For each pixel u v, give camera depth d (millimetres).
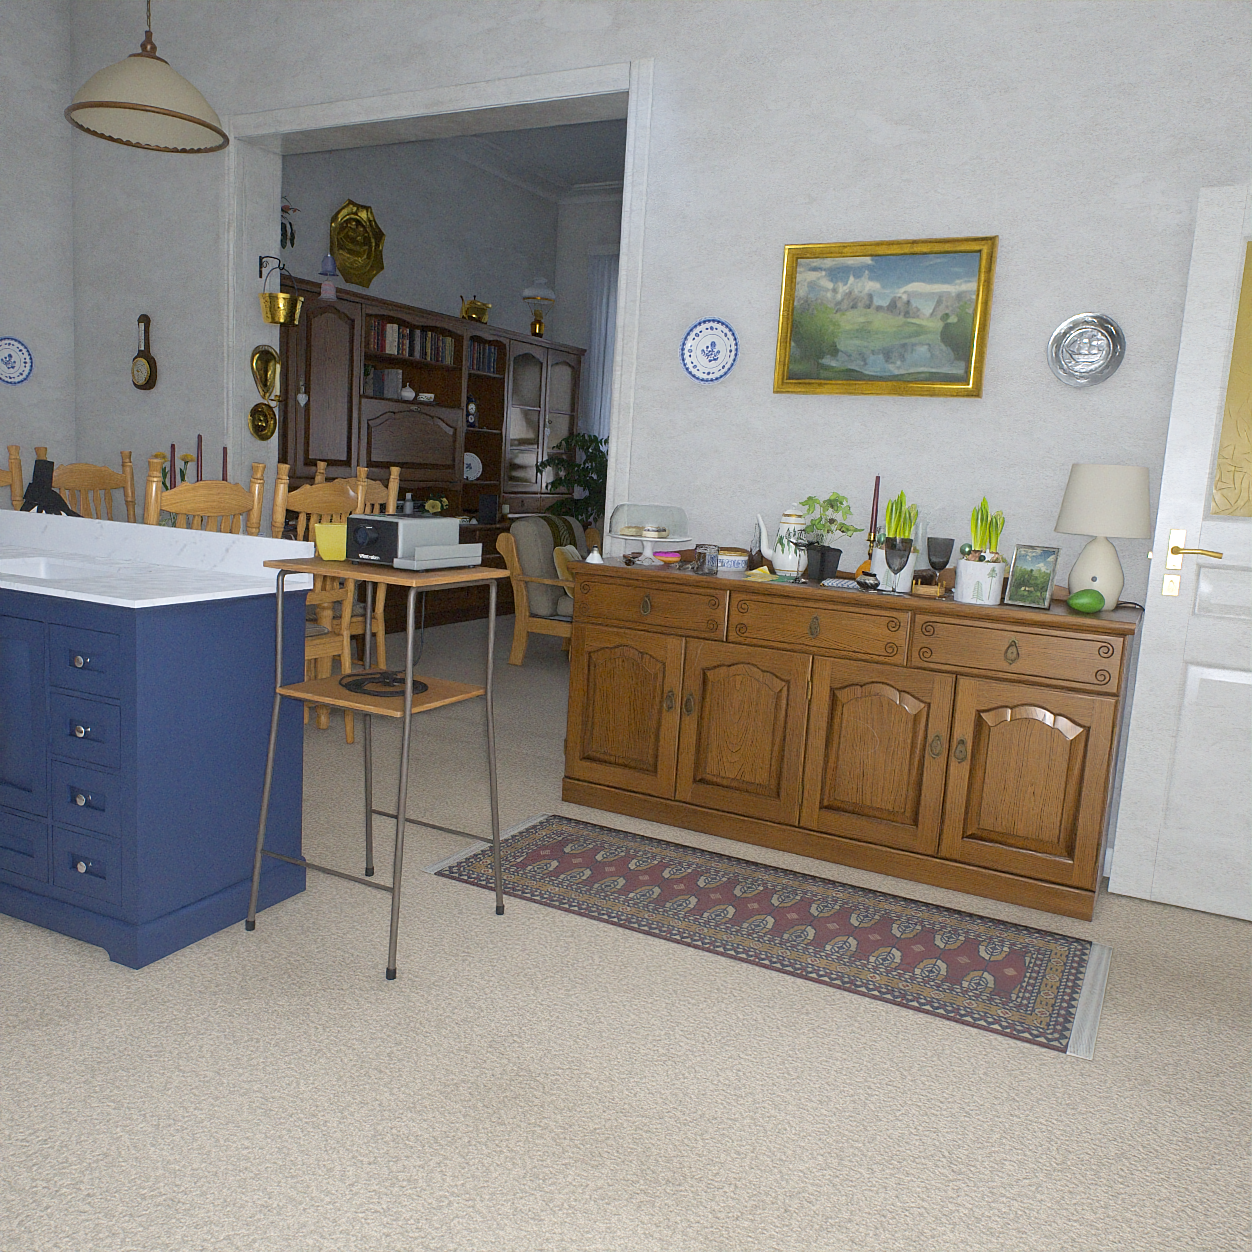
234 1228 1650
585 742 3769
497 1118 1966
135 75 3738
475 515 8071
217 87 4861
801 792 3396
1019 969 2692
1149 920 3070
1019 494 3426
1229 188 2930
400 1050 2170
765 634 3403
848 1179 1853
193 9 4882
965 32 3366
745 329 3801
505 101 4153
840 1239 1706
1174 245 3157
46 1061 2059
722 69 3746
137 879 2425
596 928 2797
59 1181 1731
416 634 7193
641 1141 1924
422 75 4335
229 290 4929
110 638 2381
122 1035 2164
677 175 3864
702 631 3507
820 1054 2250
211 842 2617
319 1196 1732
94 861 2497
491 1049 2194
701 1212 1749
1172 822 3165
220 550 2908
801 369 3688
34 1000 2277
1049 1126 2044
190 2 4887
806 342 3671
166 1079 2024
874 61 3504
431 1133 1911
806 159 3640
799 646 3354
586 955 2640
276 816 2815
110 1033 2168
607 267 9118
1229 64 3049
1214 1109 2134
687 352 3896
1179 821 3155
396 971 2500
